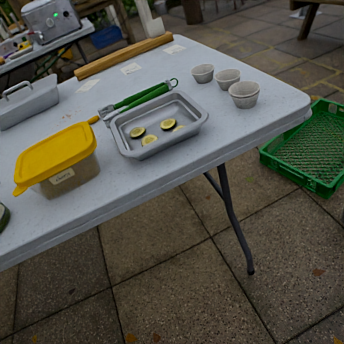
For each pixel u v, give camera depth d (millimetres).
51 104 808
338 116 1470
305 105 478
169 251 1164
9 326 1085
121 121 557
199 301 968
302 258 974
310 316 826
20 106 765
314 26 2555
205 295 979
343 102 1565
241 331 853
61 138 490
